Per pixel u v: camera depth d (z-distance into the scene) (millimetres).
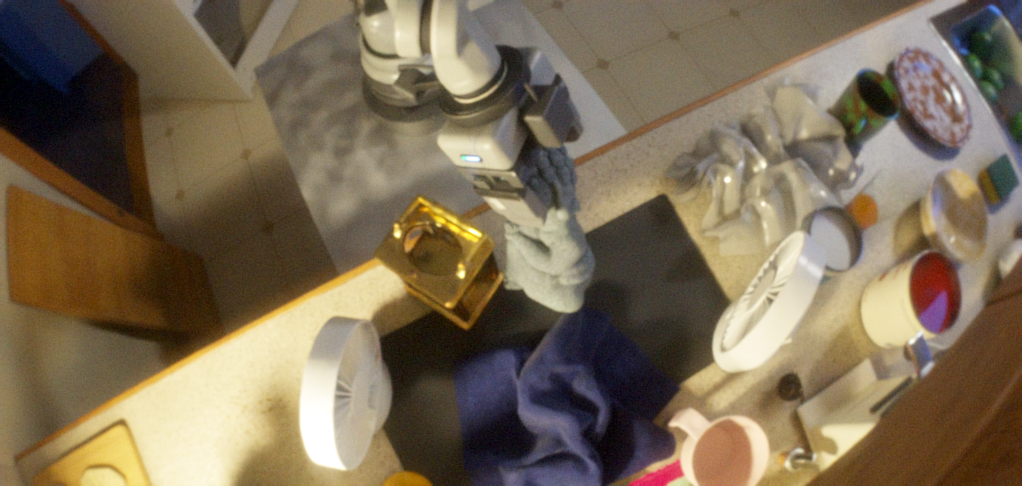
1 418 577
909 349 396
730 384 588
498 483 560
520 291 629
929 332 476
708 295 619
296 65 944
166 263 1400
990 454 75
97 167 1767
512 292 629
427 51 331
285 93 925
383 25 684
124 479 539
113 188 1730
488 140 363
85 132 1830
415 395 597
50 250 913
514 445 565
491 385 589
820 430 531
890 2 1892
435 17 307
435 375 603
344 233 838
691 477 489
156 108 1830
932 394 118
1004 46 814
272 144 1740
